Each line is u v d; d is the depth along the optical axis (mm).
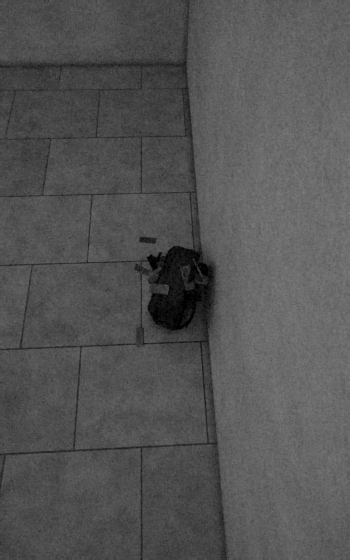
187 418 1292
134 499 1181
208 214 1288
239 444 842
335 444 348
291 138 439
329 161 341
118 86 2038
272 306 541
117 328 1430
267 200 549
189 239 1616
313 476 405
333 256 339
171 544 1131
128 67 2110
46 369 1354
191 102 1848
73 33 1918
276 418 539
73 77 2061
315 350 388
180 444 1255
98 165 1787
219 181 1012
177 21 1880
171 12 1833
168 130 1901
